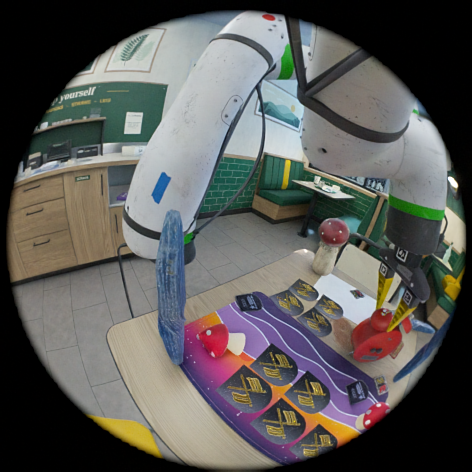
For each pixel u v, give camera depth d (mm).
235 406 232
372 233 1826
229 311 421
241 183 2810
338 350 355
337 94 93
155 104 1483
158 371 263
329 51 64
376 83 61
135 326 330
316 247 2563
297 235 2795
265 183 2916
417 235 169
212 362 303
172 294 187
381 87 62
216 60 174
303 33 1075
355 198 2868
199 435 175
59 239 1019
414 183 153
